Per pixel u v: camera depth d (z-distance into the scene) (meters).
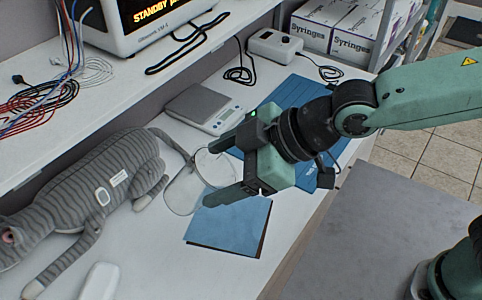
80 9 0.684
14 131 0.588
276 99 1.238
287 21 1.680
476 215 0.897
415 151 2.409
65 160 0.949
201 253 0.855
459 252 0.652
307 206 0.953
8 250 0.698
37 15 0.746
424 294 0.702
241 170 1.031
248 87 1.295
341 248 0.826
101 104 0.641
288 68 1.382
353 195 0.929
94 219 0.821
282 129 0.461
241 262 0.842
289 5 1.634
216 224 0.907
